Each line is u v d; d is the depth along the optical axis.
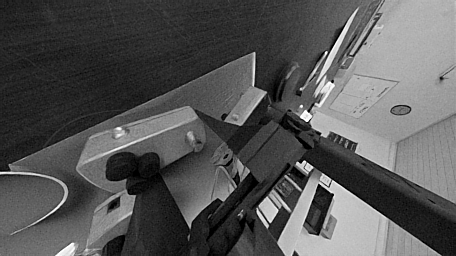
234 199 0.067
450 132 2.123
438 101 2.322
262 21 0.142
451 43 1.952
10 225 0.074
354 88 3.213
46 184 0.076
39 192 0.076
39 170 0.069
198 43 0.101
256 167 0.051
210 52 0.113
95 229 0.088
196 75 0.115
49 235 0.092
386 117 3.023
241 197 0.066
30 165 0.067
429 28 2.029
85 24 0.058
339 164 0.169
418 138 2.636
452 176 1.731
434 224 0.118
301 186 0.226
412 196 0.125
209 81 0.129
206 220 0.060
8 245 0.078
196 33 0.096
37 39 0.052
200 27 0.096
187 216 0.278
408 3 2.060
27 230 0.081
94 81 0.070
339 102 3.670
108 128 0.085
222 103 0.163
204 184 0.256
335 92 3.628
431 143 2.307
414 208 0.125
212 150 0.208
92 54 0.064
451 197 1.607
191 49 0.100
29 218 0.079
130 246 0.066
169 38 0.085
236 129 0.071
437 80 2.217
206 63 0.116
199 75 0.117
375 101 3.019
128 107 0.088
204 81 0.124
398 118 2.866
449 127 2.192
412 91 2.503
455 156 1.845
